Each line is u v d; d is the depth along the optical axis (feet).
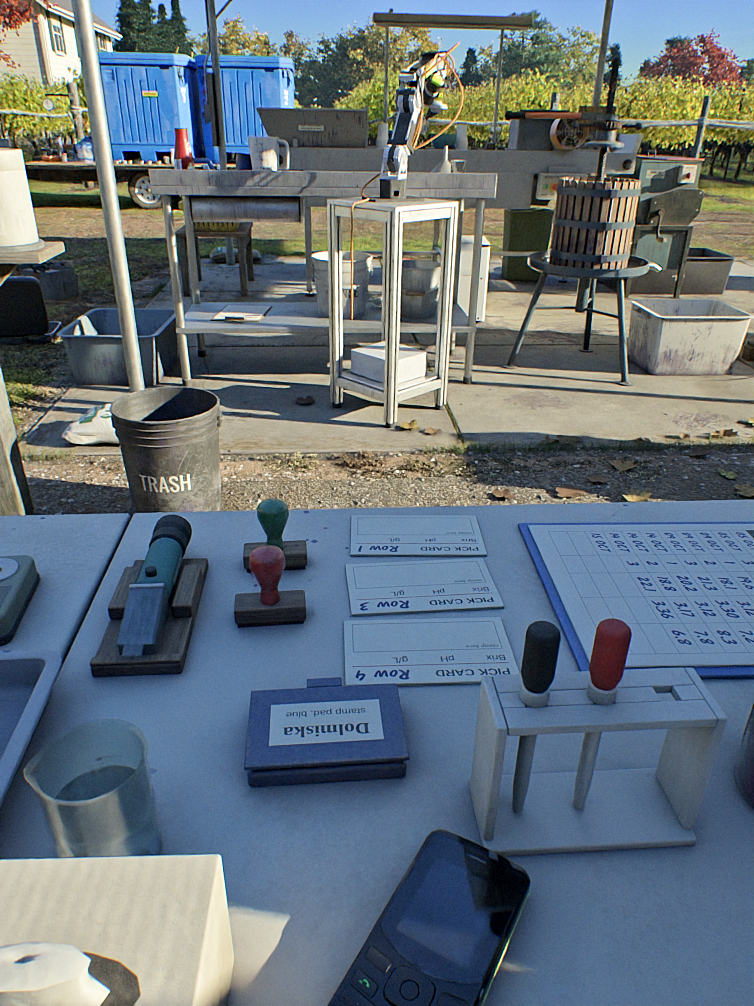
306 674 1.728
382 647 1.808
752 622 1.906
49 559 2.161
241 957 1.141
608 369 12.190
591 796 1.402
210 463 7.022
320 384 11.252
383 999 1.040
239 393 10.819
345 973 1.122
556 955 1.151
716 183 49.669
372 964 1.083
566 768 1.487
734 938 1.180
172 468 6.764
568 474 8.482
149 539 2.273
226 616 1.926
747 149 53.468
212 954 0.958
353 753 1.431
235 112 31.280
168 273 19.164
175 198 35.538
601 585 2.049
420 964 1.083
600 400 10.796
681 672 1.310
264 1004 1.080
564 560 2.164
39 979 0.804
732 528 2.354
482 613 1.956
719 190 47.567
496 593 2.025
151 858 1.018
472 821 1.371
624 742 1.553
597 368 12.230
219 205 10.019
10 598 1.848
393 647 1.809
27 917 0.940
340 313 9.726
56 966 0.812
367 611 1.941
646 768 1.467
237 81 30.774
